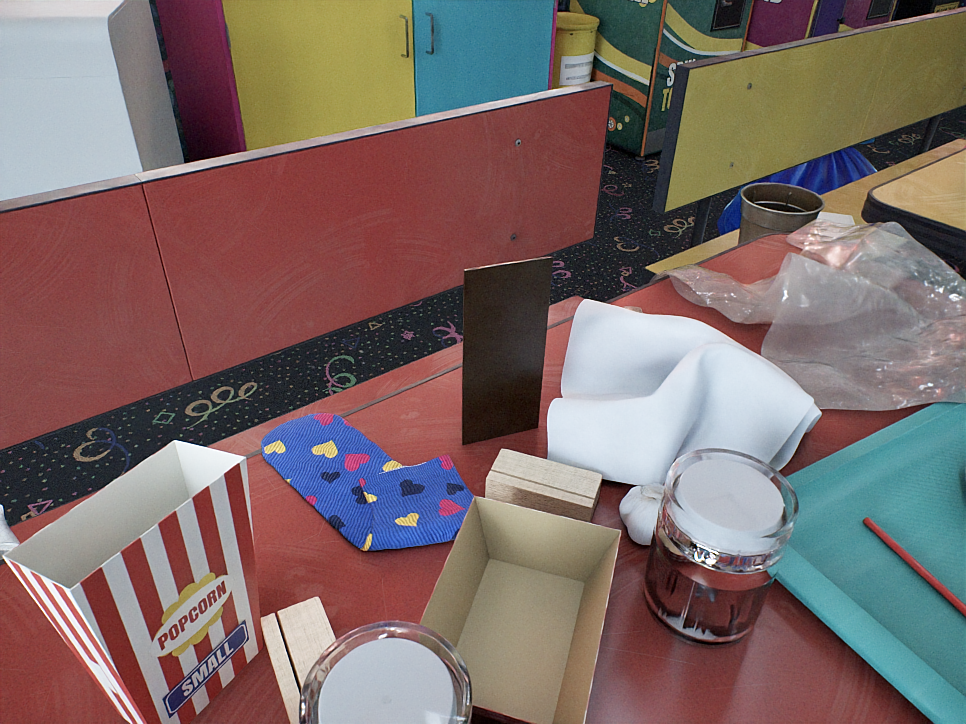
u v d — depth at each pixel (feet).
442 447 2.084
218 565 1.301
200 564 1.255
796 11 10.802
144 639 1.202
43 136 5.007
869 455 2.014
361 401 3.766
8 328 2.585
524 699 1.469
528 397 2.081
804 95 5.165
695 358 1.926
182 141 8.831
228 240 2.950
